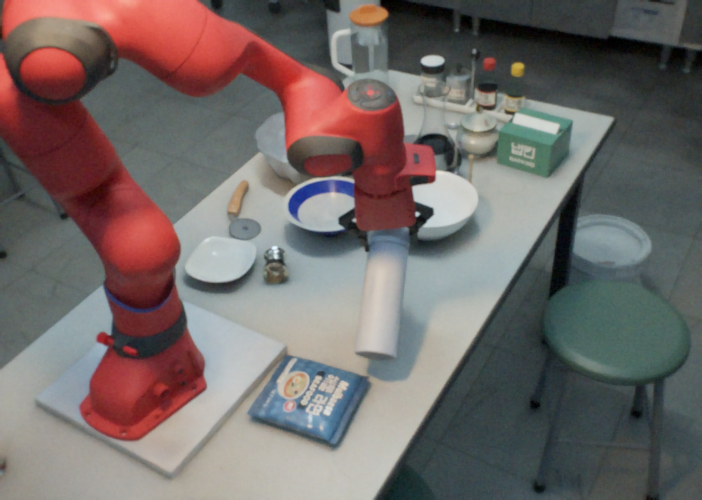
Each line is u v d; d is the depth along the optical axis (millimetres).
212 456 1321
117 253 1142
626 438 2221
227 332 1513
